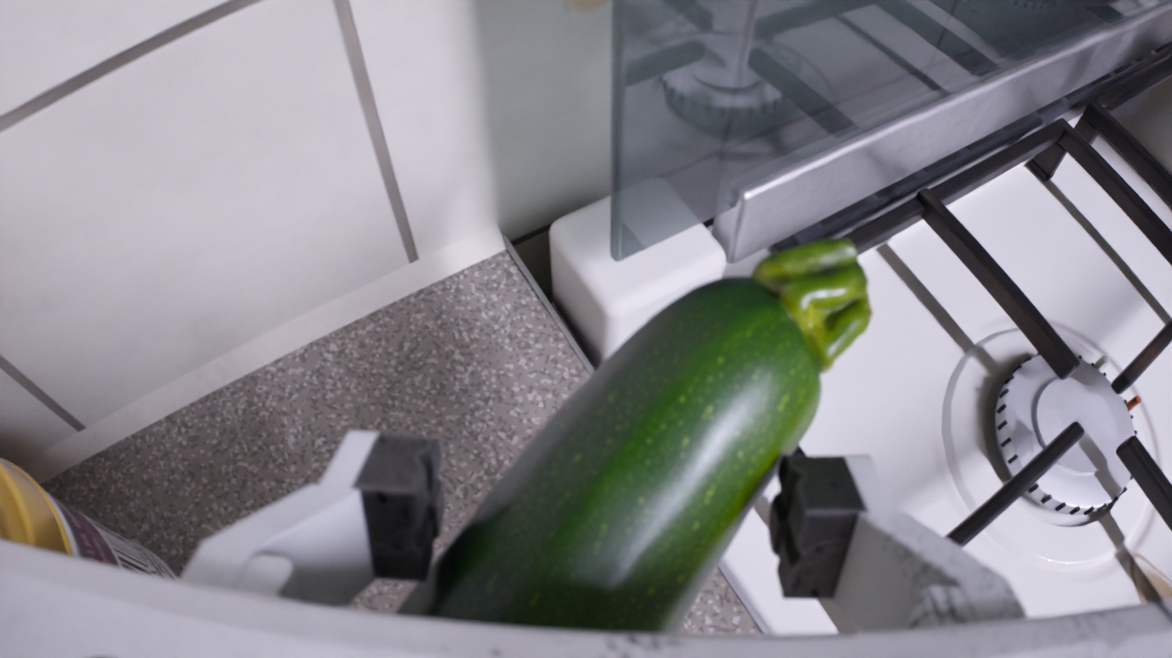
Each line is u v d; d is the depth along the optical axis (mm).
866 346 309
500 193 284
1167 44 407
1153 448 284
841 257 129
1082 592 252
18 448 230
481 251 296
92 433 248
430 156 248
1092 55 316
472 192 274
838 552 106
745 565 255
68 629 61
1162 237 304
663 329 121
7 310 187
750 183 243
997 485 273
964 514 271
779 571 114
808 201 265
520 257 324
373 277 281
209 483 246
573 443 114
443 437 259
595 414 116
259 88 189
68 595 65
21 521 140
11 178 159
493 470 253
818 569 107
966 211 349
